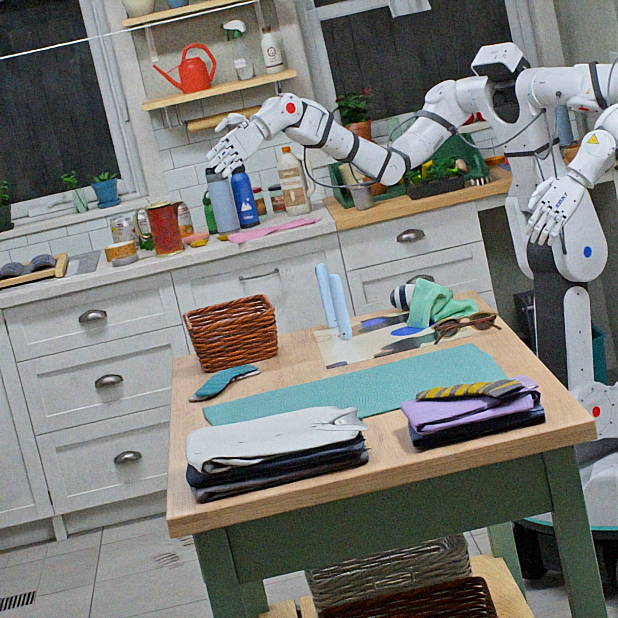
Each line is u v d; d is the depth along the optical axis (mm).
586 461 5003
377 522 3314
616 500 4612
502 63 4568
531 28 6897
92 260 6606
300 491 3242
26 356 6297
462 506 3320
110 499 6407
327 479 3253
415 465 3248
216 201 6429
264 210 6686
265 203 6861
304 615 4556
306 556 3316
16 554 6403
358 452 3340
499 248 6962
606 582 4751
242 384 4149
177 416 3983
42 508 6396
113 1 6683
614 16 5955
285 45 6752
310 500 3246
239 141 4460
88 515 6496
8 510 6391
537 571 5059
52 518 6427
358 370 4007
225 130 6802
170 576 5788
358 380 3921
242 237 6295
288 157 6550
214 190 6421
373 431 3502
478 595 3937
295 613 4584
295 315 6344
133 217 6672
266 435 3430
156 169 6803
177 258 6243
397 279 6346
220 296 6314
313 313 6347
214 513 3238
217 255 6250
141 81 6739
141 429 6378
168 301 6297
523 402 3303
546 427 3268
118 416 6366
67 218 6810
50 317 6287
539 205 4141
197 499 3280
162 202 6290
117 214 6830
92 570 6029
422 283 4324
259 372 4211
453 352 3980
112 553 6165
